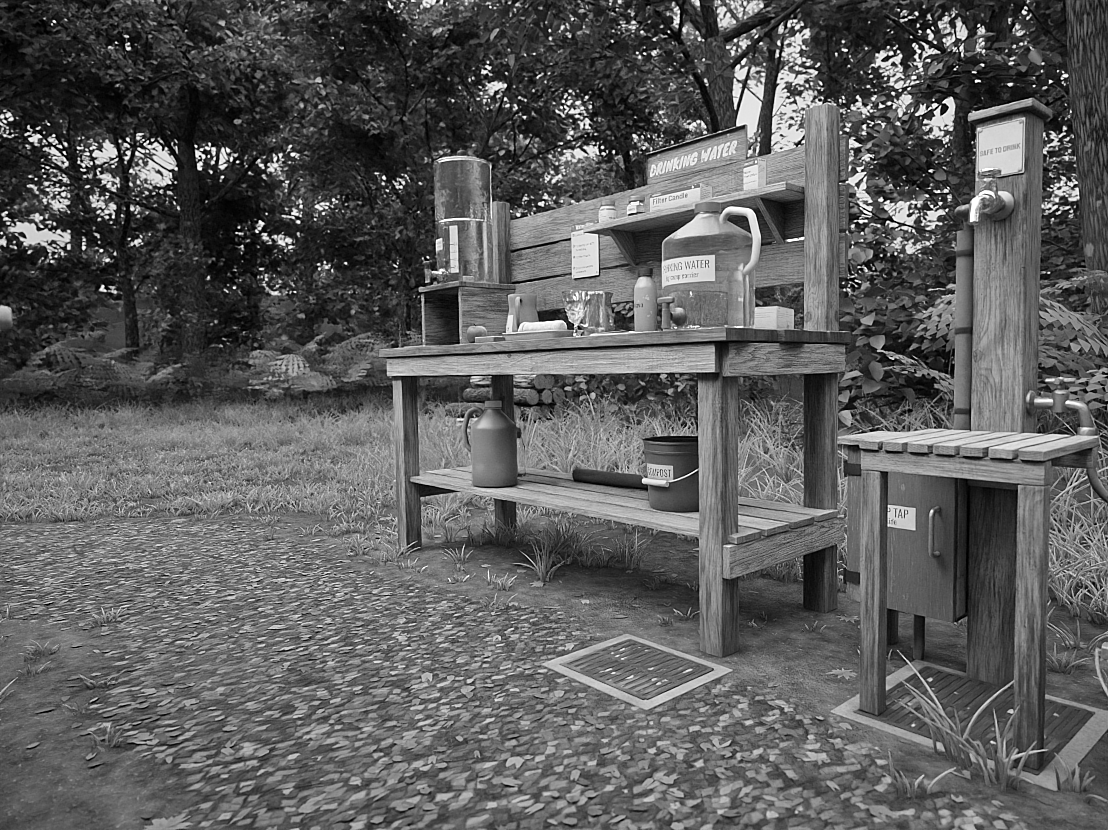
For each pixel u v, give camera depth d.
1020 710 1.317
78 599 2.435
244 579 2.632
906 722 1.486
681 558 2.807
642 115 21.864
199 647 1.982
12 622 2.216
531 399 7.519
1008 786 1.262
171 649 1.972
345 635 2.053
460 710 1.586
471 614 2.206
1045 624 1.302
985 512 1.650
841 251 2.131
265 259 22.194
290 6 14.400
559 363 2.193
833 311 2.125
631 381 7.101
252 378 12.840
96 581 2.644
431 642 1.986
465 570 2.677
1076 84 4.931
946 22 38.152
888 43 17.099
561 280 3.019
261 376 11.751
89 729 1.534
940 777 1.251
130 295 20.078
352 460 5.620
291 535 3.336
